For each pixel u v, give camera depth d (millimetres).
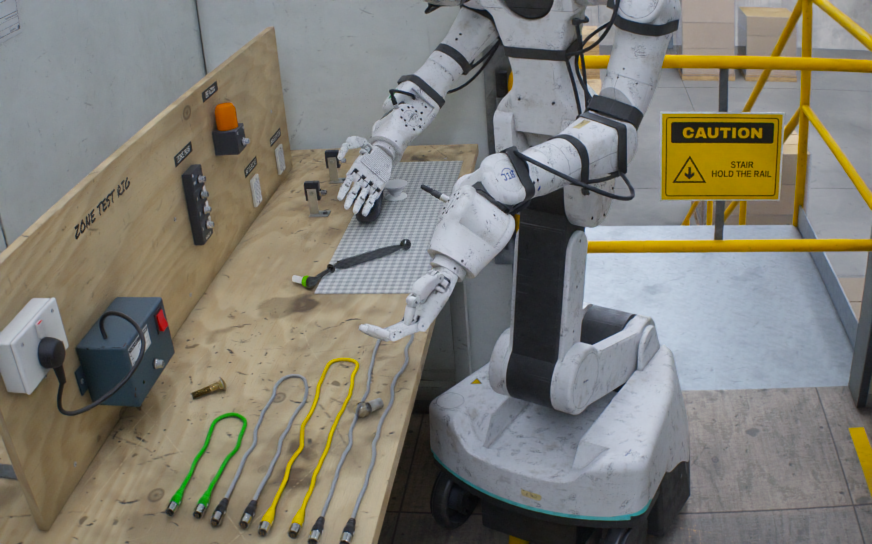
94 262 1339
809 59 2169
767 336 3054
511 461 2099
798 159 3658
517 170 1456
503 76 2300
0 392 1080
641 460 1975
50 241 1213
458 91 2379
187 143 1684
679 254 3640
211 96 1796
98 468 1295
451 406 2213
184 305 1671
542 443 2184
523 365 2041
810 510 2278
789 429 2595
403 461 2642
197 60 2386
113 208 1400
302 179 2254
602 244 2472
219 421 1388
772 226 3801
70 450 1248
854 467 2402
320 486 1239
